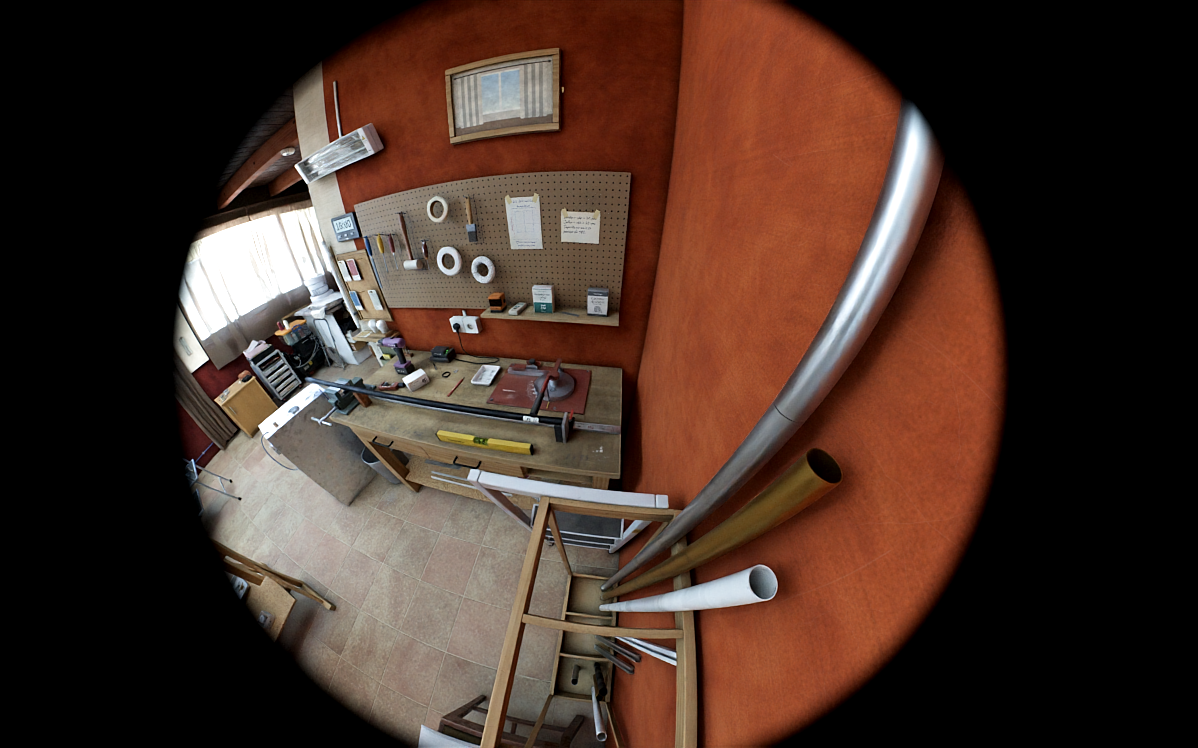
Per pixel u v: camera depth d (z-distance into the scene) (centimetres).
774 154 19.3
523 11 40.4
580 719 55.6
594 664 75.3
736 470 19.5
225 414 134.9
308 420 101.5
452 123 65.1
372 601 86.0
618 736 33.9
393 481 145.0
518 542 127.8
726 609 20.8
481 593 102.8
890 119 6.1
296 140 76.5
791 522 15.9
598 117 64.7
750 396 25.6
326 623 66.8
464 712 44.5
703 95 36.7
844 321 10.2
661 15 39.3
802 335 17.8
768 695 9.7
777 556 16.3
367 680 52.3
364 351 274.6
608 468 81.2
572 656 75.1
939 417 6.3
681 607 23.0
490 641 84.1
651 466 74.7
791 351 19.2
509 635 23.4
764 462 17.5
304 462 98.6
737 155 27.4
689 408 46.2
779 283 21.1
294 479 131.1
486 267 101.7
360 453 138.2
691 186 50.3
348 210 87.3
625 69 53.5
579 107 63.0
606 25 43.7
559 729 47.4
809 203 15.7
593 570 117.3
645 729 26.1
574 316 102.3
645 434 92.2
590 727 54.9
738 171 27.8
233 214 109.3
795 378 13.8
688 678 19.0
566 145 71.6
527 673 74.0
